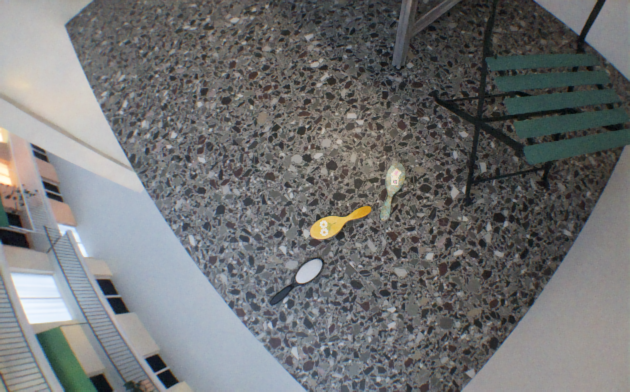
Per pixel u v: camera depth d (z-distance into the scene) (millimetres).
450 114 1202
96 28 1409
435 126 1185
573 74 722
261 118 1195
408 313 973
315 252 1037
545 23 1386
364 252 1038
